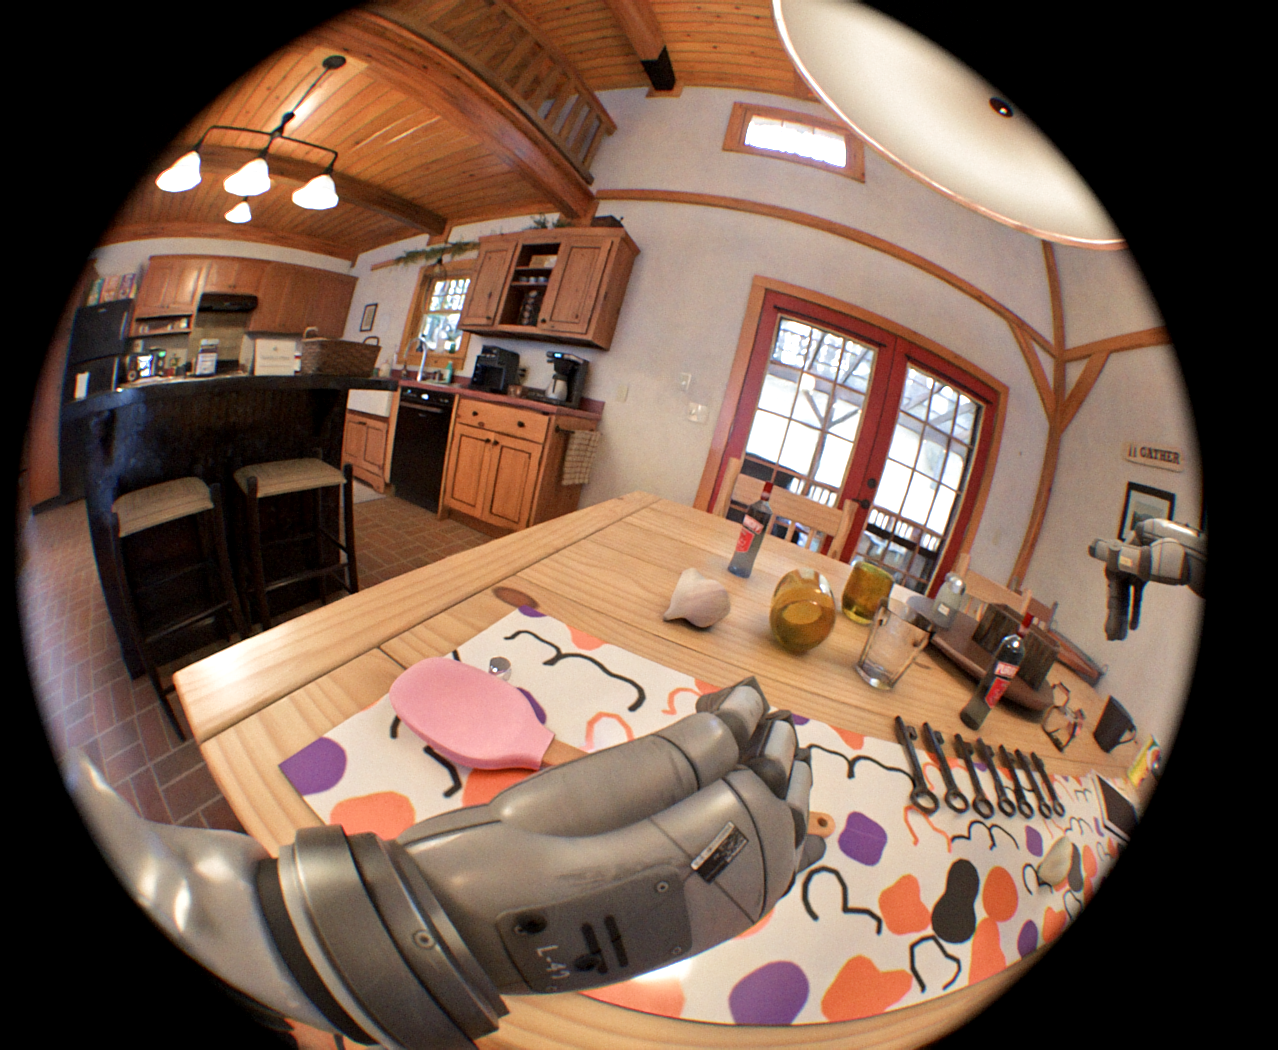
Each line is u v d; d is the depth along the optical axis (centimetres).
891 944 7.1
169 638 60.2
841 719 28.2
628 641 34.2
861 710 29.8
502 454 218.8
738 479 113.4
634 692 27.1
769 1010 5.4
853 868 13.2
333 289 292.6
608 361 243.8
